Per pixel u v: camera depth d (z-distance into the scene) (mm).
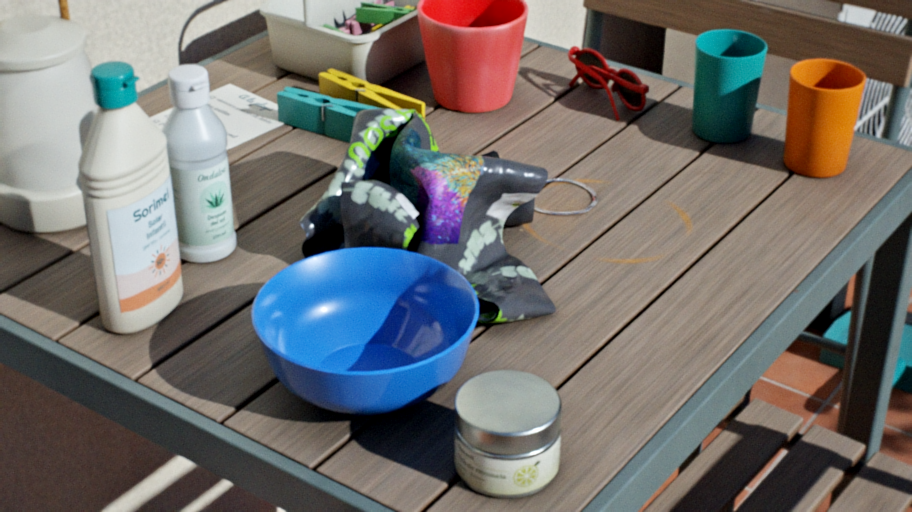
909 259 1422
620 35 2420
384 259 1116
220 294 1180
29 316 1153
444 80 1437
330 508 989
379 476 995
